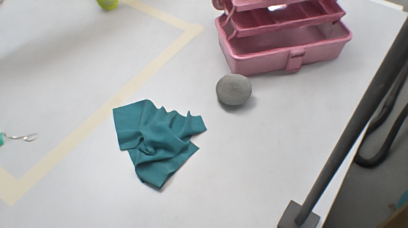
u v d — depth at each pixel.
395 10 1.016
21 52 0.882
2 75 0.827
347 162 0.674
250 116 0.749
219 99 0.781
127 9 1.011
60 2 1.033
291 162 0.673
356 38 0.929
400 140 1.795
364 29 0.955
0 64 0.852
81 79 0.820
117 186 0.637
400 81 2.025
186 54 0.882
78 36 0.927
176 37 0.927
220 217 0.599
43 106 0.763
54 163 0.668
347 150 0.388
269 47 0.897
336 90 0.801
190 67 0.850
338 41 0.803
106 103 0.770
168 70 0.842
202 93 0.793
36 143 0.698
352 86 0.810
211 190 0.633
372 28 0.958
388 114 1.910
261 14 0.827
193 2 1.038
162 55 0.878
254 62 0.790
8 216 0.598
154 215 0.601
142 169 0.652
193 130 0.701
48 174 0.652
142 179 0.645
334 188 0.637
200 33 0.939
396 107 1.944
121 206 0.611
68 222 0.592
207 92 0.795
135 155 0.680
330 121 0.741
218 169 0.662
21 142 0.700
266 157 0.680
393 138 1.710
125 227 0.587
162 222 0.593
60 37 0.923
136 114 0.749
